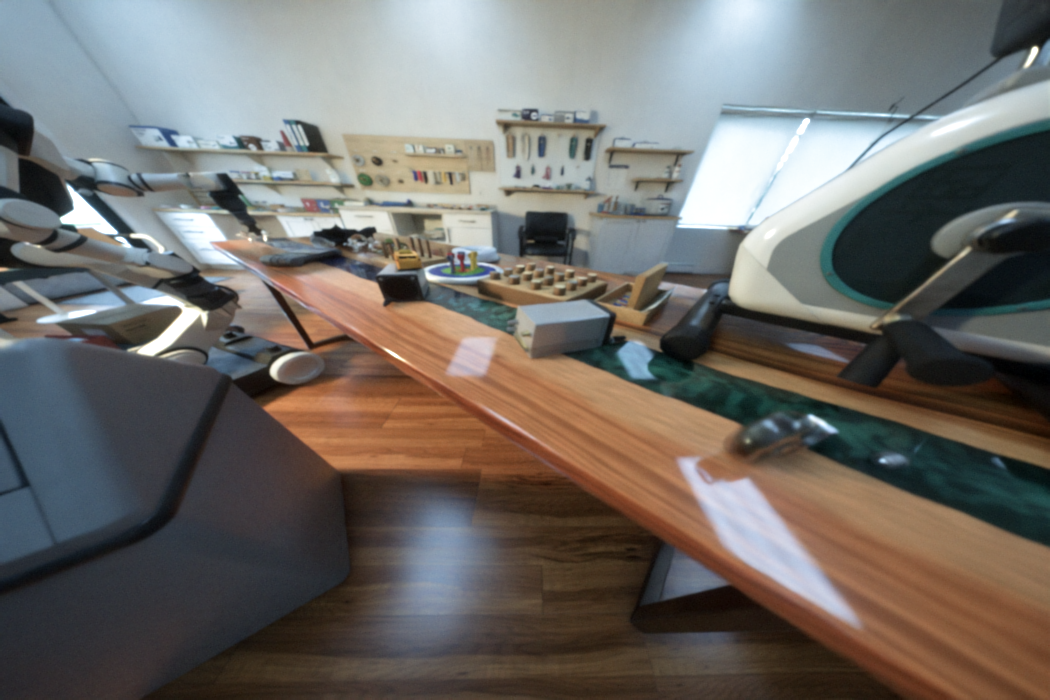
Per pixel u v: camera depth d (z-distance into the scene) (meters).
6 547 0.234
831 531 0.198
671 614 0.435
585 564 0.672
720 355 0.429
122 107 2.389
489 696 0.489
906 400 0.340
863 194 0.304
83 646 0.332
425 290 0.651
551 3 2.037
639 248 2.867
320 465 0.743
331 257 0.993
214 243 1.173
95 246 0.674
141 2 2.017
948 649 0.146
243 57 2.218
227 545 0.368
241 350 1.236
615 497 0.227
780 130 2.641
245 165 2.742
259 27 2.106
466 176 2.810
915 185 0.281
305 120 2.500
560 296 0.535
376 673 0.508
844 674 0.526
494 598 0.609
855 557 0.184
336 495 0.752
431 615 0.581
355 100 2.406
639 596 0.610
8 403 0.252
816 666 0.534
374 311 0.545
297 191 2.911
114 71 2.267
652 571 0.639
